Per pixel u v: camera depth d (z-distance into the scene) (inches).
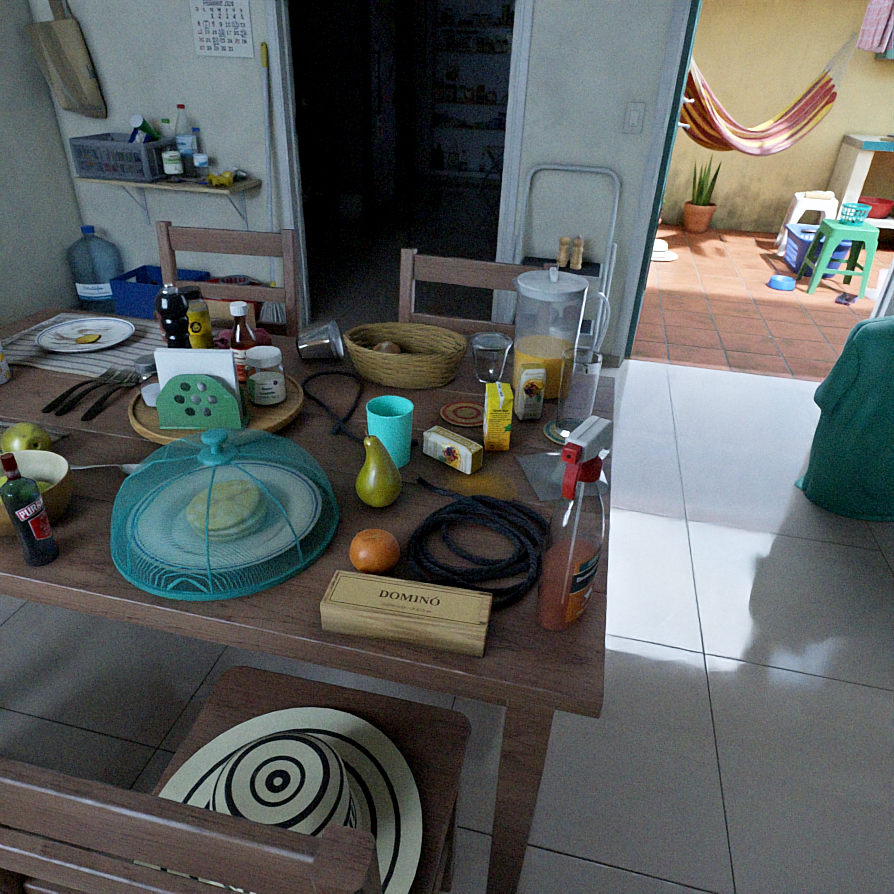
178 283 74.22
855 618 73.10
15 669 63.51
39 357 54.34
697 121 179.12
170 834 17.19
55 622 68.78
